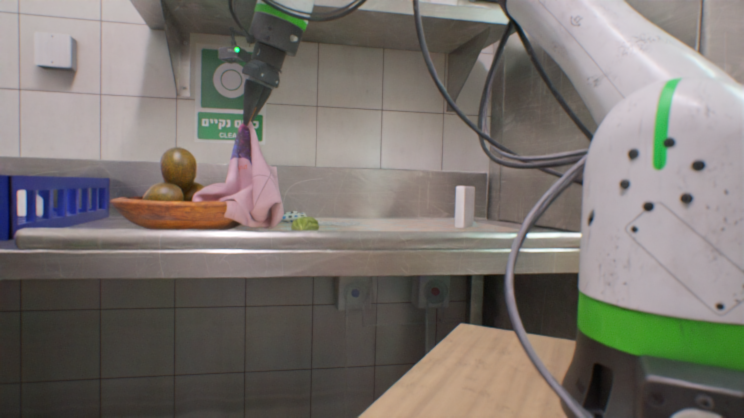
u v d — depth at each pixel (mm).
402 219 1376
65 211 931
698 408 259
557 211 1158
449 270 753
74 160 1270
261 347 1417
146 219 868
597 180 344
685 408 261
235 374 1406
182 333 1371
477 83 1514
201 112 1355
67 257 644
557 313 1146
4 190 714
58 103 1282
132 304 1341
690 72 463
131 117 1319
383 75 1454
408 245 738
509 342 533
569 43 546
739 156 282
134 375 1350
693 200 291
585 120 1063
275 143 1399
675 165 296
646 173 308
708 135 287
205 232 681
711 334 290
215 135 1365
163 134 1338
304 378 1447
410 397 388
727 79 460
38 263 637
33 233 636
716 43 779
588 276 353
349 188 1420
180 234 673
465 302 1540
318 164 1427
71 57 1244
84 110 1295
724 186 285
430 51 1462
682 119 294
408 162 1481
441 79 1490
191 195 994
